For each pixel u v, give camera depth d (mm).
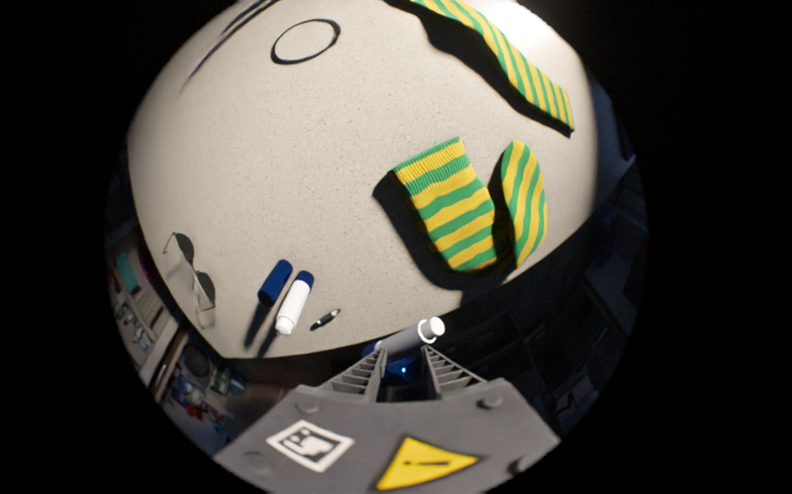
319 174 159
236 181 159
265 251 189
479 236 168
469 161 148
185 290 234
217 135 136
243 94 121
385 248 185
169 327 757
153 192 152
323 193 165
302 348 255
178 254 200
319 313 220
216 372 1663
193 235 185
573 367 878
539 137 131
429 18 84
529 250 152
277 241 184
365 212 172
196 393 948
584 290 934
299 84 124
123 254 395
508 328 1161
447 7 65
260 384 1955
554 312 1323
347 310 216
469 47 98
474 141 143
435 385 69
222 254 194
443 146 139
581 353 913
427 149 145
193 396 858
